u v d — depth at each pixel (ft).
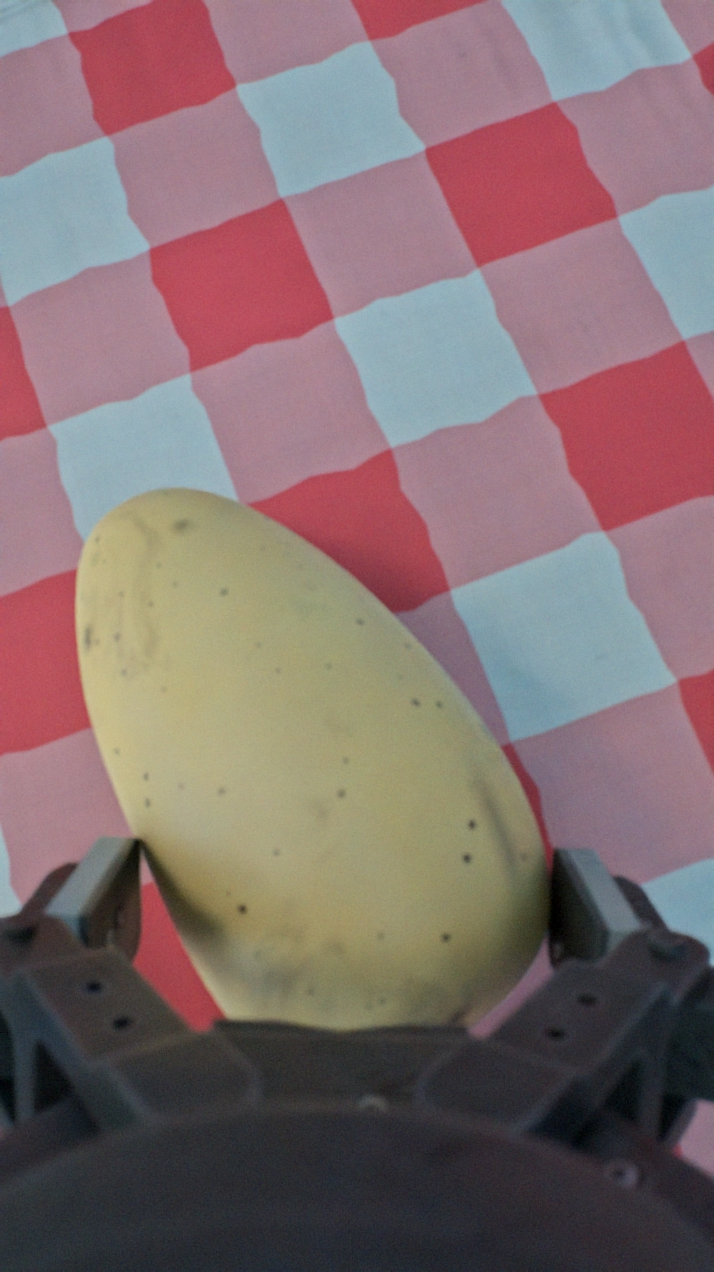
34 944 0.455
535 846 0.589
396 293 0.853
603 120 0.880
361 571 0.798
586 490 0.802
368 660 0.592
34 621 0.807
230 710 0.568
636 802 0.743
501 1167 0.196
